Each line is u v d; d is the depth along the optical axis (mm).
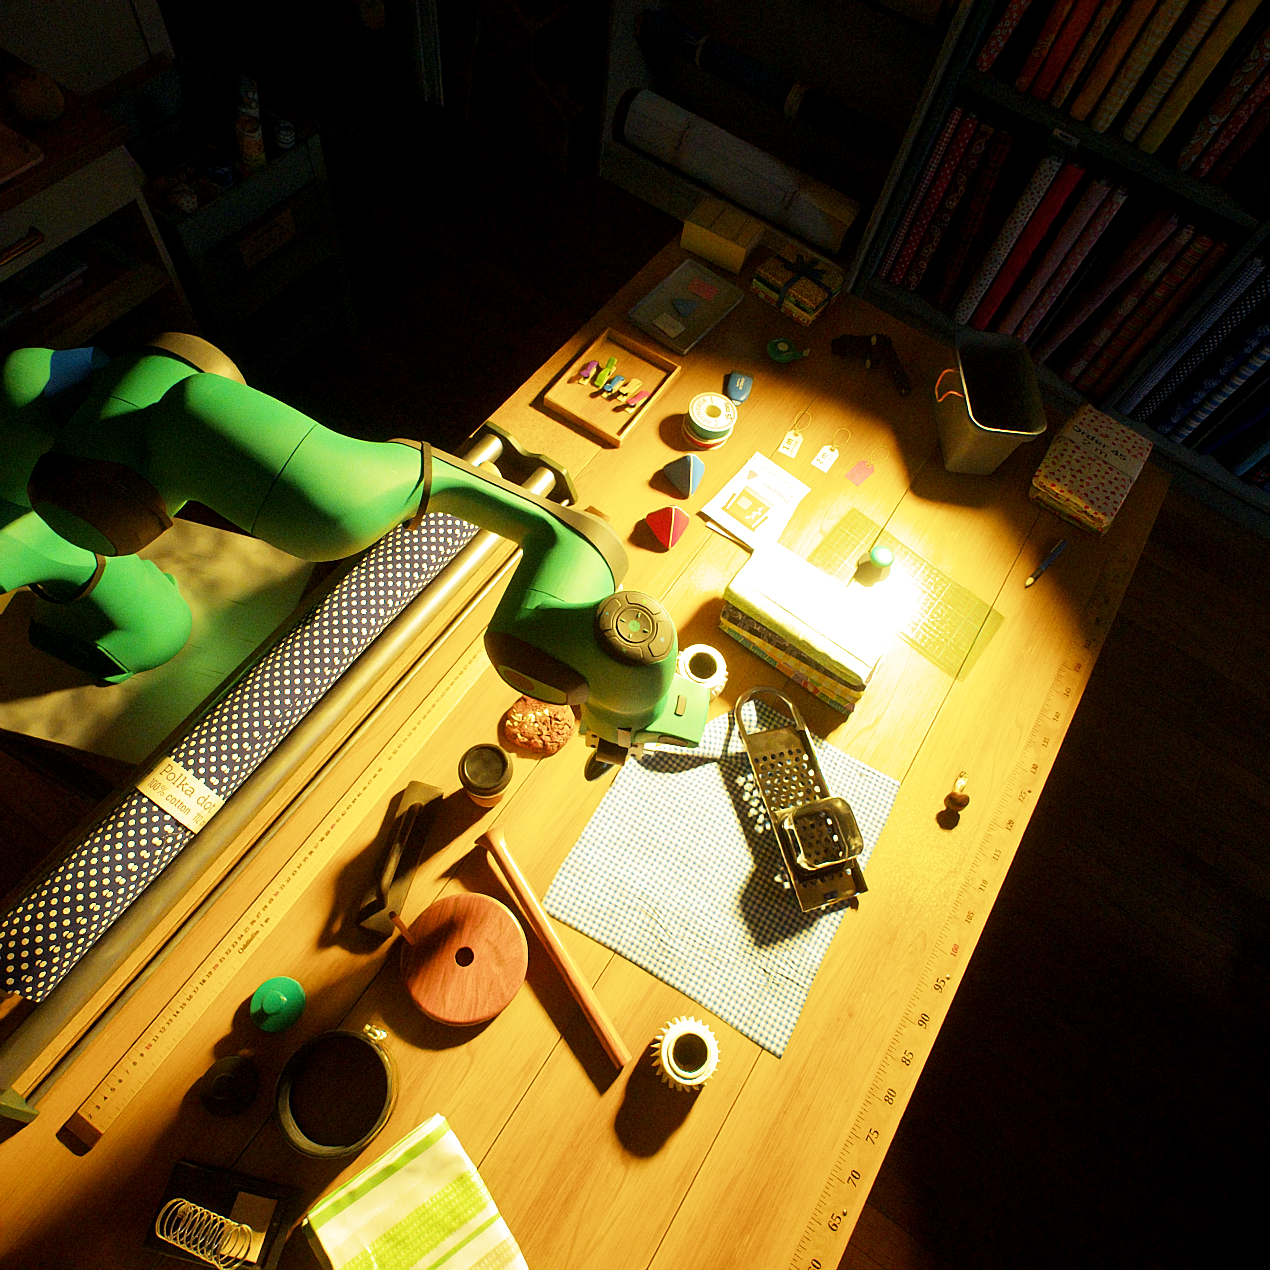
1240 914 2093
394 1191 886
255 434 661
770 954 1055
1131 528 1437
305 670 1018
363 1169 904
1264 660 2445
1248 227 2082
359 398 2450
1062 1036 1911
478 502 774
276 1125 911
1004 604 1334
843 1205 944
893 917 1095
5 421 712
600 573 791
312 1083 933
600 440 1376
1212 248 2204
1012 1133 1809
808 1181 951
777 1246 920
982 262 2556
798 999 1036
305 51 3121
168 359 729
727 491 1349
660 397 1425
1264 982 2024
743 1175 946
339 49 3151
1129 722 2296
